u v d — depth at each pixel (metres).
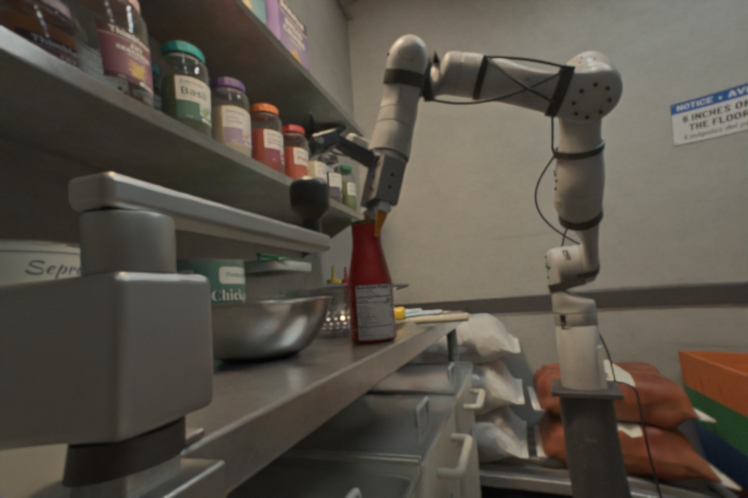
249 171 0.887
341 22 2.254
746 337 1.674
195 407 0.170
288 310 0.502
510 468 1.531
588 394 0.881
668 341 1.742
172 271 0.173
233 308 0.481
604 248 1.838
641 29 1.846
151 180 0.906
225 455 0.247
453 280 2.061
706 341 1.705
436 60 0.747
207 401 0.177
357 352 0.543
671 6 1.822
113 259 0.156
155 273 0.160
